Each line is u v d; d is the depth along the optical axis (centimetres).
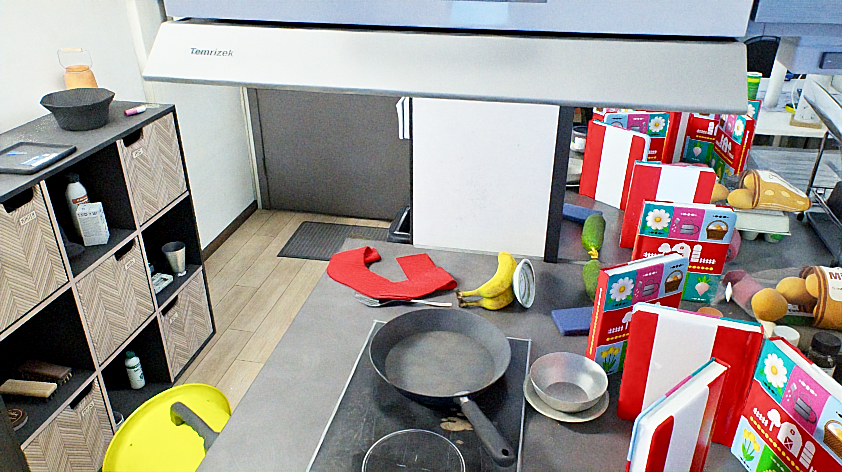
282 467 93.0
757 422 88.9
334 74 65.3
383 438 97.1
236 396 236.5
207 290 257.8
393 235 175.6
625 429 99.4
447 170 140.9
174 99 285.4
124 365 240.0
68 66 216.8
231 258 325.3
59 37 217.4
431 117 136.1
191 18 76.3
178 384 242.5
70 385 191.2
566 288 134.5
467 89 62.5
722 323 89.5
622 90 60.1
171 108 221.8
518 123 132.8
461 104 133.4
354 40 66.7
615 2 61.9
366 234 346.5
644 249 126.8
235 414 102.4
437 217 146.7
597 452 95.4
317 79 65.4
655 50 61.3
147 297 218.8
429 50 64.9
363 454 94.4
